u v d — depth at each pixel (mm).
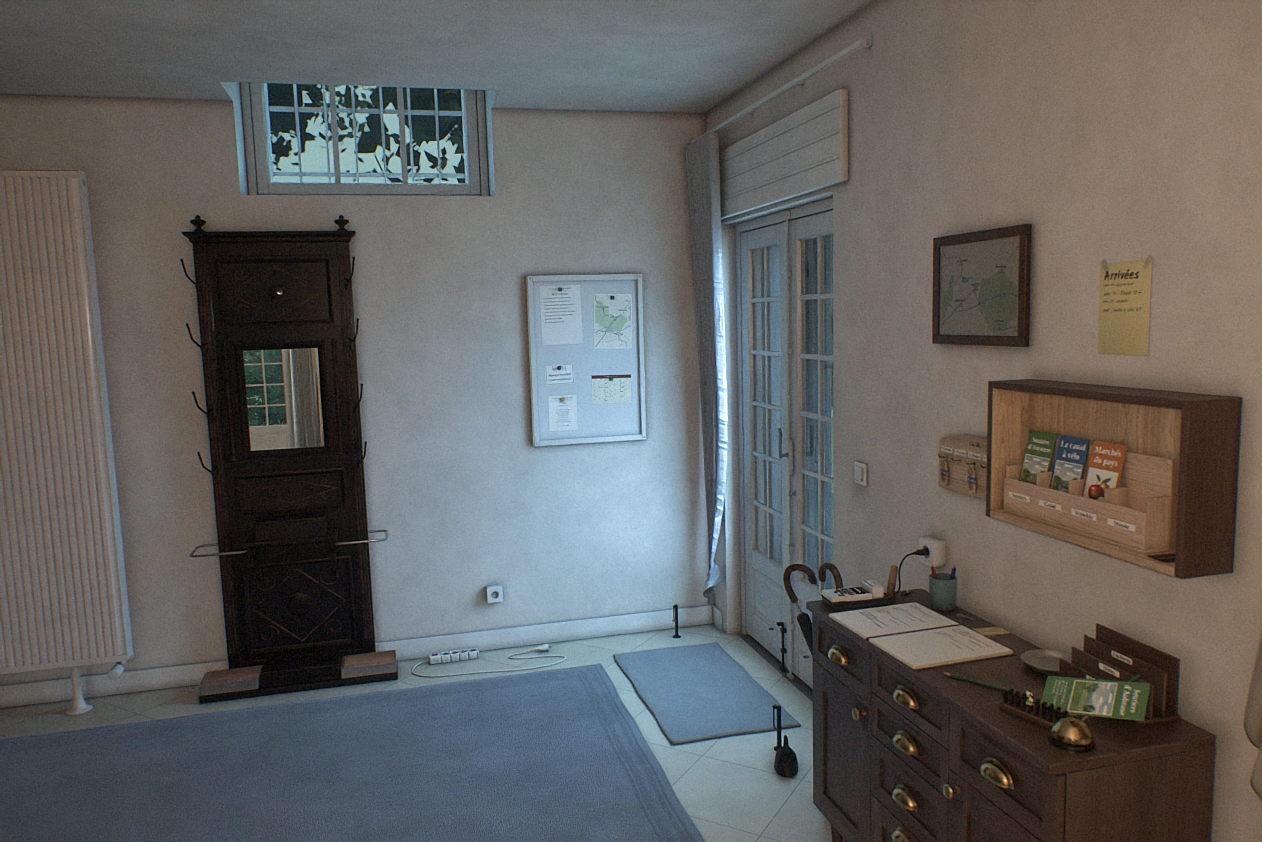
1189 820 1876
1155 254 1987
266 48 3347
